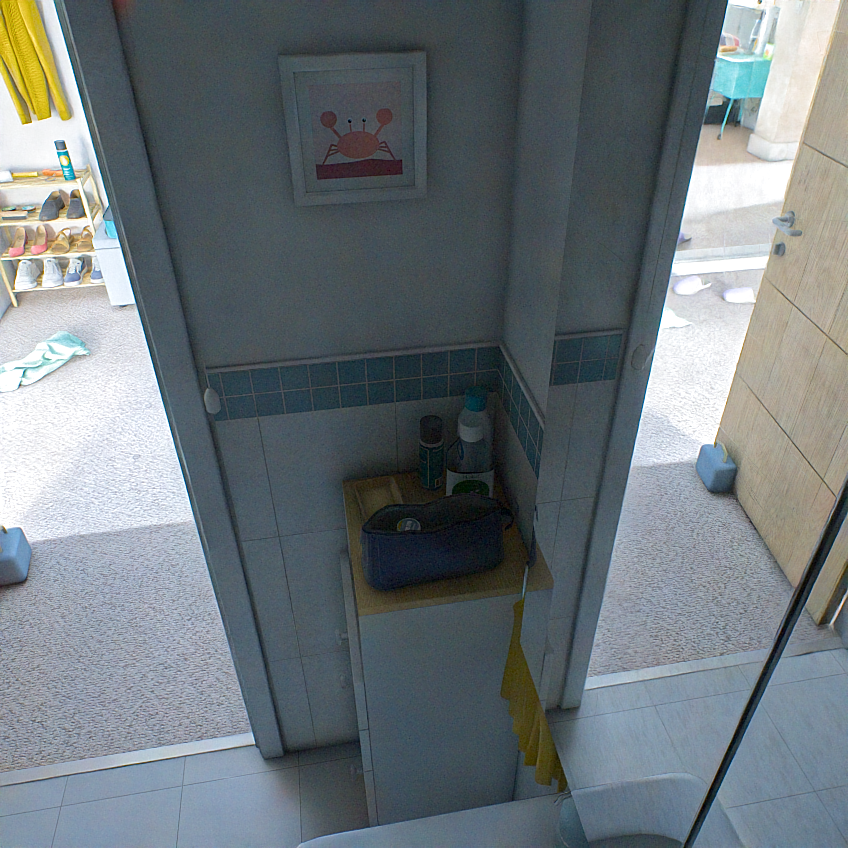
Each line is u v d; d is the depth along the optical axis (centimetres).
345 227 112.0
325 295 118.1
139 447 302.1
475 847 94.3
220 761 191.1
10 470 290.6
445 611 117.7
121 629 226.2
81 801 182.9
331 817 179.1
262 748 188.0
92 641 222.6
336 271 116.0
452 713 135.6
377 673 124.3
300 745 191.8
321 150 103.2
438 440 129.9
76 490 280.2
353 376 127.2
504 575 119.1
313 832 176.2
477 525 114.1
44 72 364.3
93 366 355.6
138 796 183.8
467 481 123.4
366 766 141.3
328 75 97.6
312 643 168.0
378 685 126.4
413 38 98.1
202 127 100.1
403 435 136.8
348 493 136.0
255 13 93.3
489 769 150.3
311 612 161.6
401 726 135.2
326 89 98.6
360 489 135.8
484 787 154.4
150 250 107.2
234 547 144.9
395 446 138.0
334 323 121.3
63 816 179.9
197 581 242.0
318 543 149.5
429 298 121.7
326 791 184.4
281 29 94.8
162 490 279.8
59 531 262.0
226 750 193.5
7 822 178.9
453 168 109.5
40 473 288.9
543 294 103.4
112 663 216.1
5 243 415.3
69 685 210.1
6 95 372.9
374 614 115.1
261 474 136.4
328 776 187.5
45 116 368.9
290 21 94.5
